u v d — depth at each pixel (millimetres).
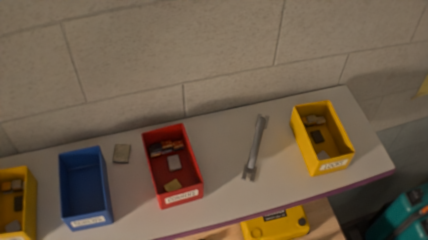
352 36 868
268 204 785
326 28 823
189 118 926
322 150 868
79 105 792
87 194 784
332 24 818
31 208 724
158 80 806
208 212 772
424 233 1273
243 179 818
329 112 886
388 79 1066
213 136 894
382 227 1549
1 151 827
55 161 838
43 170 822
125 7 640
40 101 747
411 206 1343
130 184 808
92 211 760
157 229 745
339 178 824
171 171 823
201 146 875
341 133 838
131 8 646
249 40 790
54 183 802
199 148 872
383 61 986
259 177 826
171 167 820
